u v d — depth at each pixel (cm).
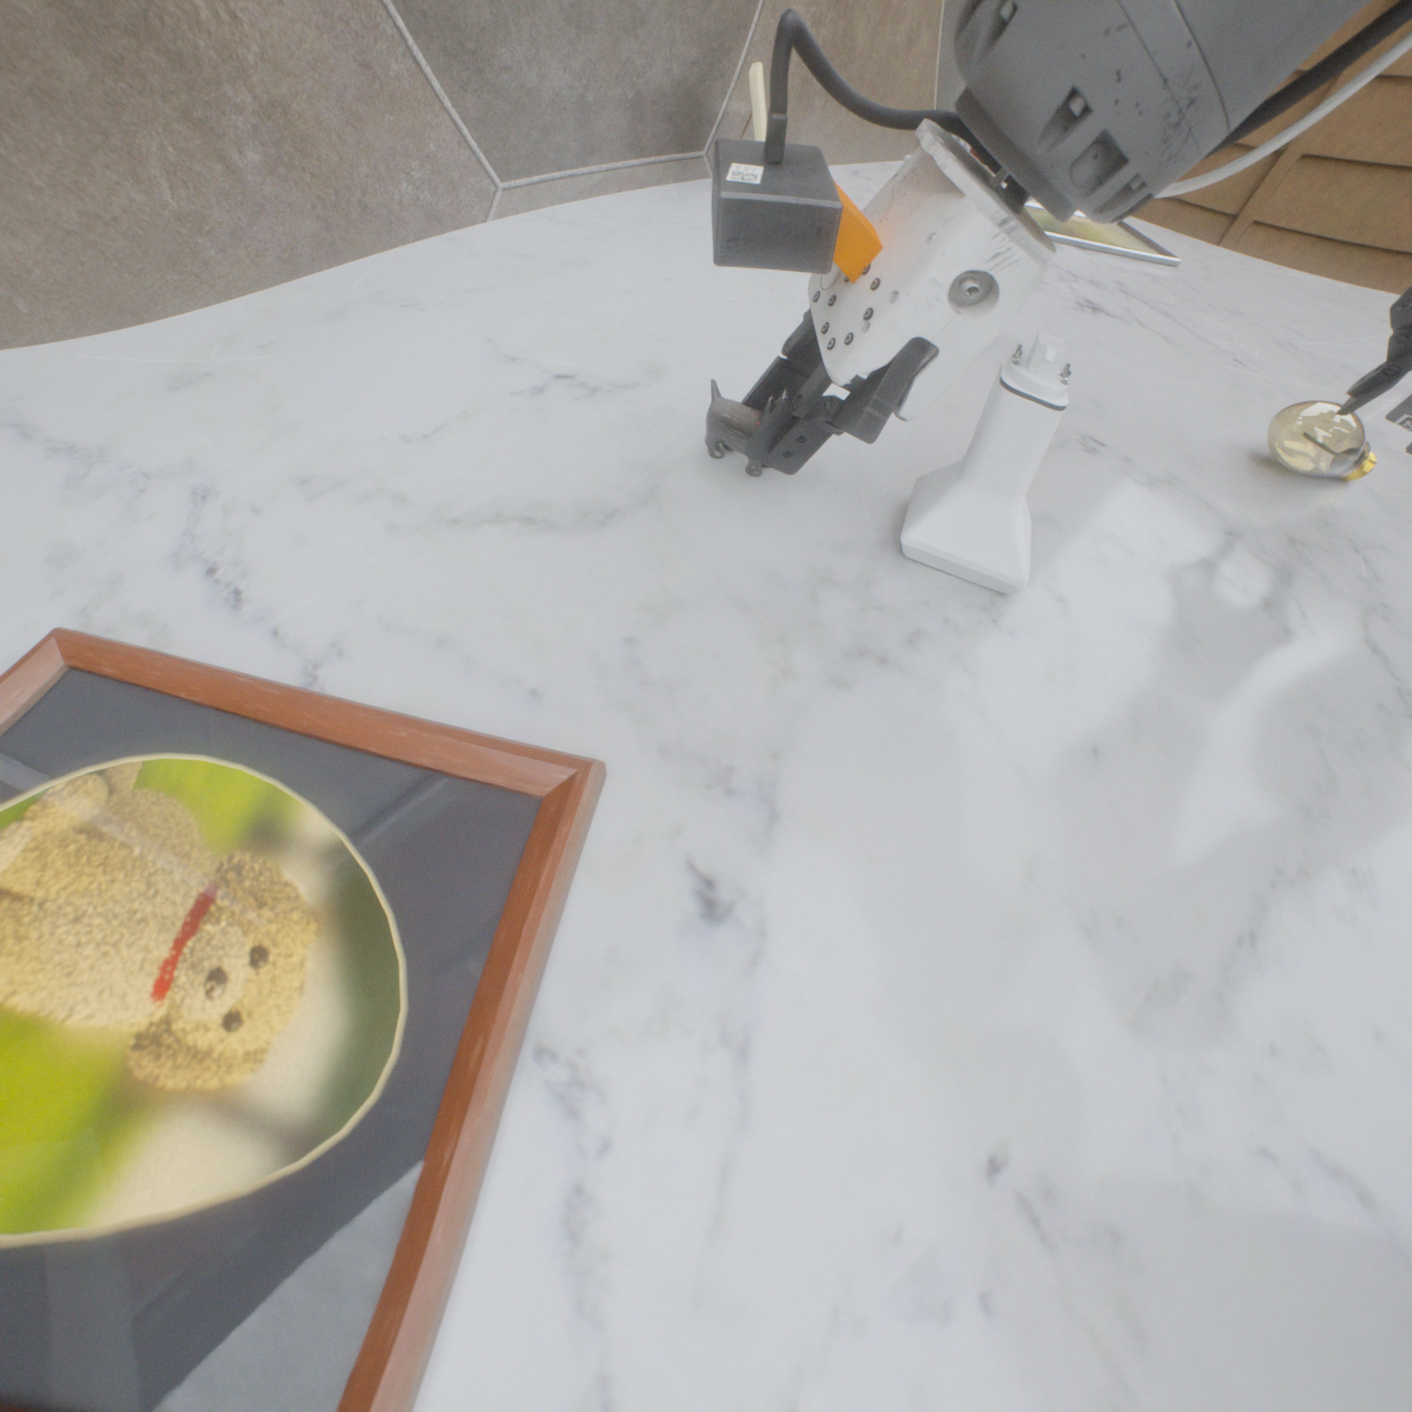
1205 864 25.1
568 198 66.2
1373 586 38.5
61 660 25.1
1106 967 22.5
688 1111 19.3
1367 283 130.0
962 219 19.3
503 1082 18.2
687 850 24.1
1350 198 125.8
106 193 40.6
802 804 25.5
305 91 44.1
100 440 36.3
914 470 38.0
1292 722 30.2
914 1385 15.1
